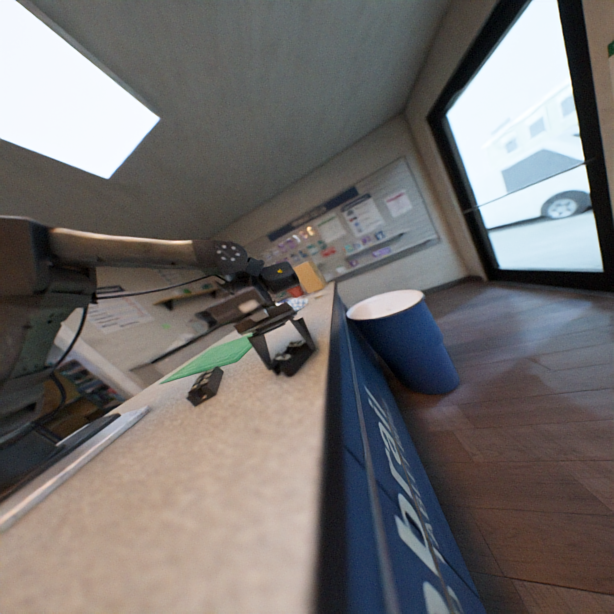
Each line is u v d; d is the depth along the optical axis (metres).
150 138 0.984
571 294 1.190
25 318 0.208
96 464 0.213
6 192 0.949
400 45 1.055
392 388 1.049
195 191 1.519
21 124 0.707
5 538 0.156
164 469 0.158
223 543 0.090
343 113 1.367
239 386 0.257
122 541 0.112
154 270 2.124
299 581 0.069
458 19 0.956
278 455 0.125
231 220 2.281
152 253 0.245
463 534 0.479
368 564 0.146
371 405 0.427
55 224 1.264
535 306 1.222
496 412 0.718
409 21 0.955
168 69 0.758
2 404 0.209
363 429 0.288
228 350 0.508
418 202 1.864
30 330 0.216
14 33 0.526
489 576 0.412
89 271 0.265
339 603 0.072
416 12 0.928
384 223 2.002
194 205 1.692
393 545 0.191
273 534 0.085
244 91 0.952
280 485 0.105
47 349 0.243
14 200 1.003
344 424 0.247
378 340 0.833
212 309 0.193
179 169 1.248
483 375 0.893
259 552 0.081
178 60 0.744
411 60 1.176
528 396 0.726
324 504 0.092
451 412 0.788
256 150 1.366
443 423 0.759
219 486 0.121
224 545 0.089
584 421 0.592
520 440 0.610
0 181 0.892
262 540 0.085
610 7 0.605
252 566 0.078
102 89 0.706
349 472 0.194
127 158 0.992
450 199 1.698
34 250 0.197
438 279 2.158
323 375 0.197
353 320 0.853
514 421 0.667
